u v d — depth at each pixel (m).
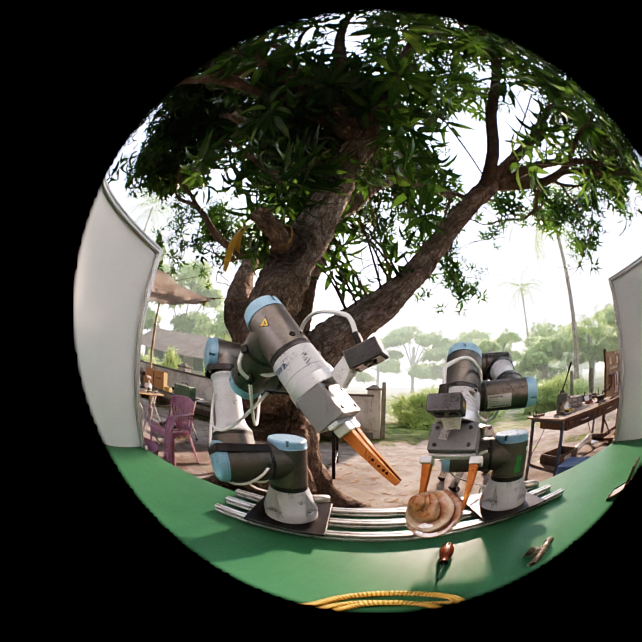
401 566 0.258
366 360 0.283
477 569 0.200
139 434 0.469
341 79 1.265
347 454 3.949
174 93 1.267
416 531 0.204
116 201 0.330
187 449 2.371
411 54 0.958
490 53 1.346
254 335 0.317
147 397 4.608
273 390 0.378
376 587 0.183
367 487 2.455
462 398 0.284
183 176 3.940
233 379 0.344
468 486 0.255
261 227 1.099
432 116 1.538
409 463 3.473
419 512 0.203
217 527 0.267
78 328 0.203
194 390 2.979
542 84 1.304
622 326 0.700
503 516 0.371
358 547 0.333
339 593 0.153
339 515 0.482
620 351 0.688
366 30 0.659
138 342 0.566
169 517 0.178
